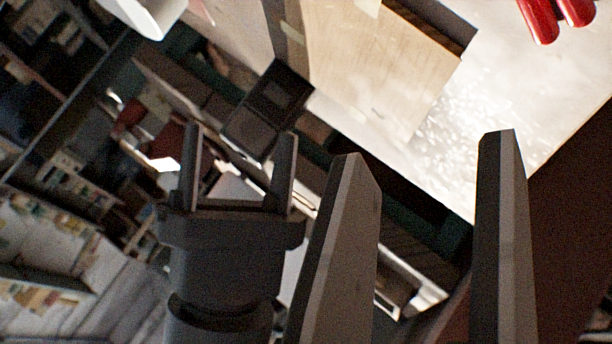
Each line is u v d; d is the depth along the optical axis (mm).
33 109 3803
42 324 5819
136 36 3873
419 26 401
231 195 1339
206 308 420
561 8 281
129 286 7184
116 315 7342
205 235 398
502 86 405
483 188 124
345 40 492
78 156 3901
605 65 317
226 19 700
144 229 5399
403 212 967
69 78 3811
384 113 573
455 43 398
